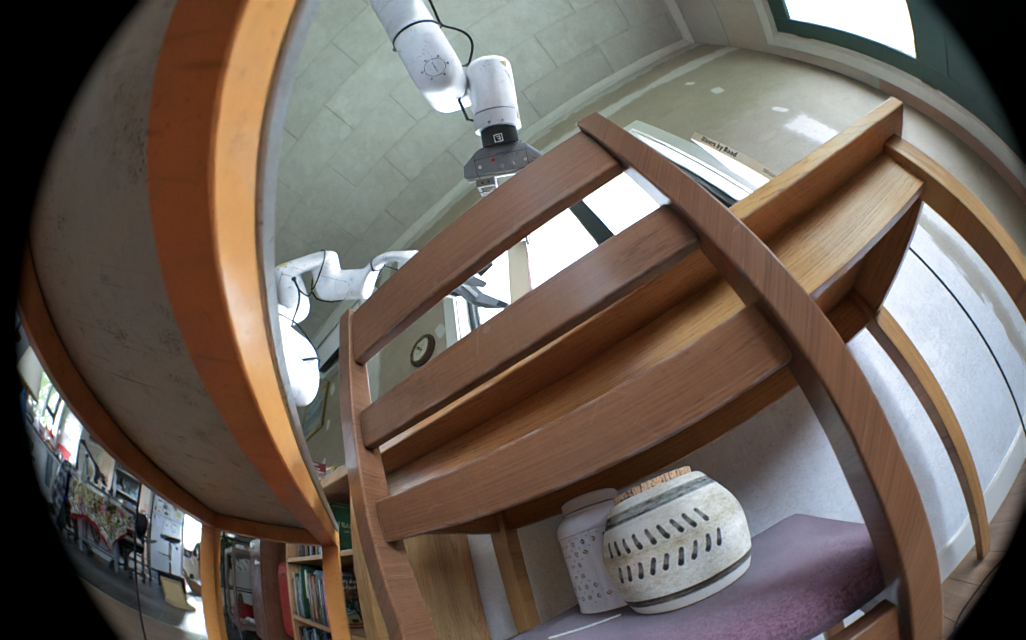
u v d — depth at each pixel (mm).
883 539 72
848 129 180
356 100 1470
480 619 611
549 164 288
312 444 1788
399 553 242
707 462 578
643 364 287
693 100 1177
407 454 386
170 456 176
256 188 80
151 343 95
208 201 51
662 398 176
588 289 223
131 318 77
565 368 323
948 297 294
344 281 733
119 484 1446
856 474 103
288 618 792
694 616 161
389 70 1399
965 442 145
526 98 1791
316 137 1542
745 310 166
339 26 1040
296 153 1558
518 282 498
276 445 147
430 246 335
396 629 182
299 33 50
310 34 994
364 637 492
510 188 303
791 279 146
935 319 319
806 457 452
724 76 1139
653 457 561
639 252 213
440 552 685
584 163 267
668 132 1159
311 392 530
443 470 366
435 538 706
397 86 1498
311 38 1019
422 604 218
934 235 343
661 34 1510
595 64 1672
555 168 282
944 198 114
